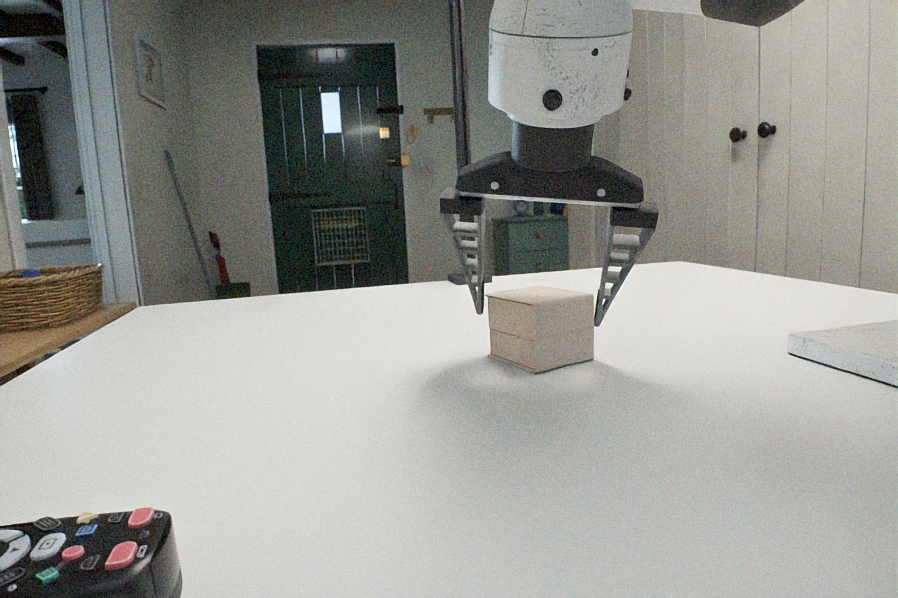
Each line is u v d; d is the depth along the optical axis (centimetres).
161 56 291.2
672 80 155.5
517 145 38.1
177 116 323.4
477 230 43.0
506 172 39.7
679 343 49.5
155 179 275.4
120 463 30.8
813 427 30.6
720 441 29.8
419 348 52.7
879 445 27.9
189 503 26.2
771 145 121.6
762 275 84.5
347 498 26.1
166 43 309.0
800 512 22.6
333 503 25.7
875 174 97.4
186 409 39.2
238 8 356.9
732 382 38.7
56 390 45.0
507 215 410.4
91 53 222.3
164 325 70.4
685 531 22.0
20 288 110.7
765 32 119.7
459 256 44.7
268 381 44.9
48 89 455.3
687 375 40.8
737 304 64.5
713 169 142.0
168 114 305.2
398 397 39.6
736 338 50.0
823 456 27.2
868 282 100.8
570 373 42.9
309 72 371.4
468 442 31.6
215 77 360.9
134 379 47.2
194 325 69.4
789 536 21.1
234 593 19.7
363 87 380.8
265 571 20.9
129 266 237.6
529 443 31.0
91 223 233.0
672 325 56.2
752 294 70.0
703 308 63.3
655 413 34.2
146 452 32.2
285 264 387.6
